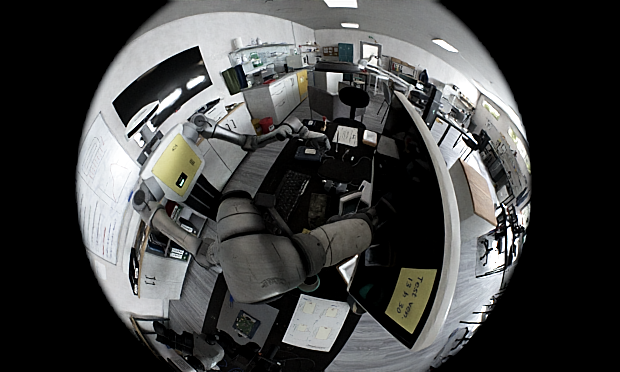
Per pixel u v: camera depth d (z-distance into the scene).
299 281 0.116
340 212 0.476
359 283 0.221
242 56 1.115
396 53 2.157
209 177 1.293
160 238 0.701
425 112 0.974
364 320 0.619
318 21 1.532
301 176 0.653
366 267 0.232
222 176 1.501
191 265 1.022
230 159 1.569
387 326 0.057
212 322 0.249
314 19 1.377
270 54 1.738
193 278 0.920
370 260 0.230
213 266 0.246
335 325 0.273
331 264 0.162
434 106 0.795
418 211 0.122
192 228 1.117
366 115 2.283
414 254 0.098
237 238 0.109
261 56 1.573
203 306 0.707
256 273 0.093
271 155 1.858
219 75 1.119
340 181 0.456
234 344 0.124
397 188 0.213
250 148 0.744
